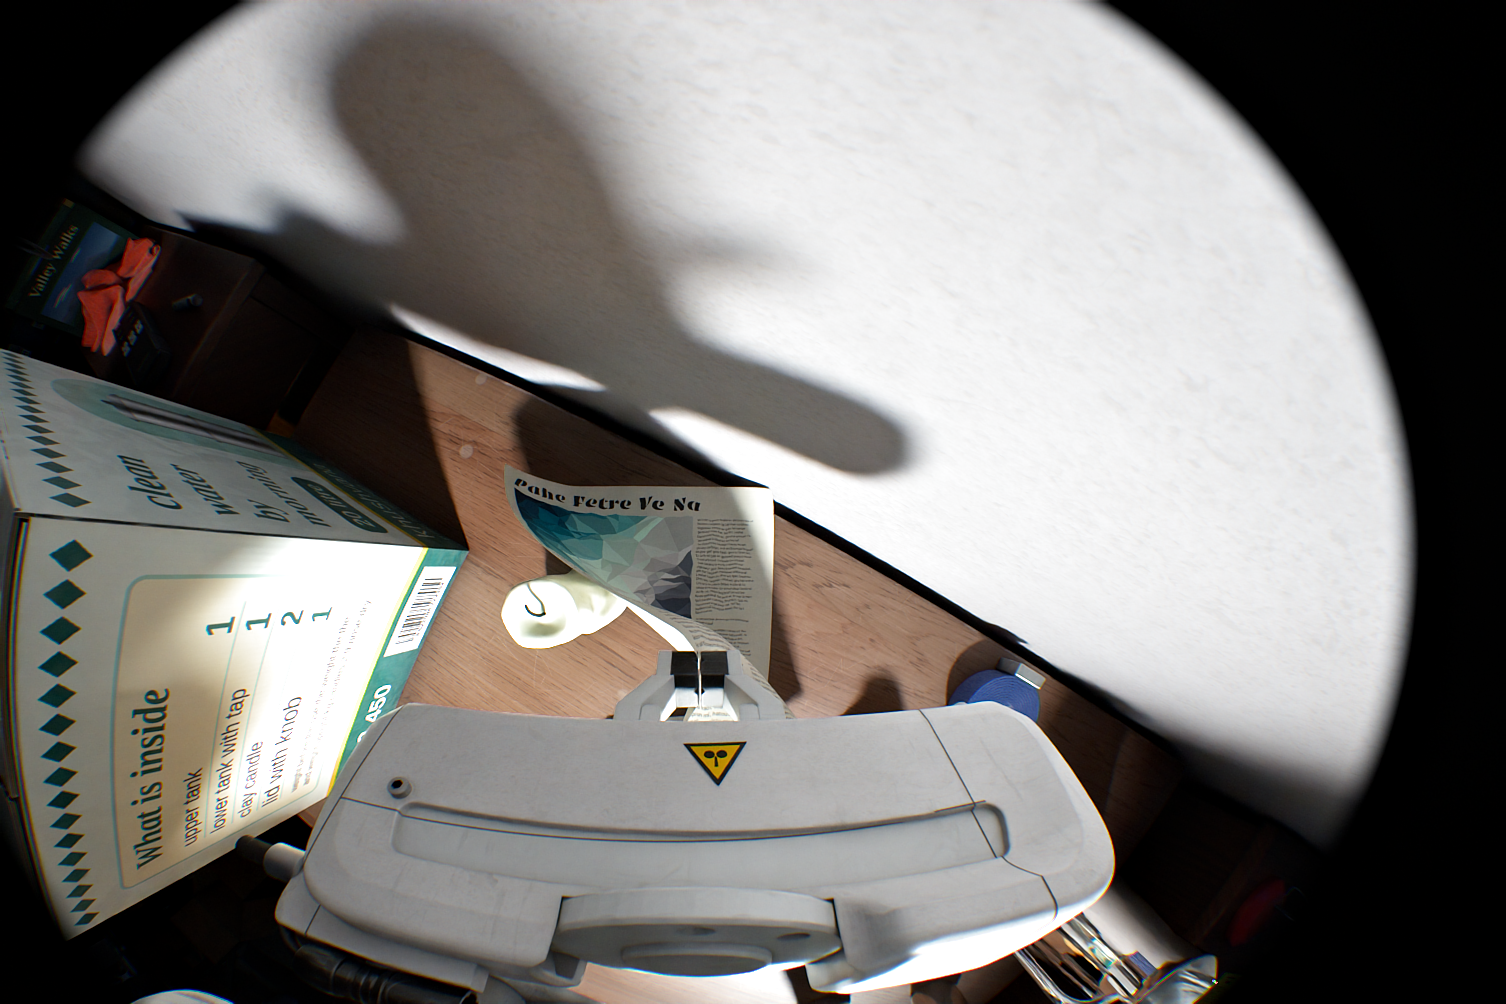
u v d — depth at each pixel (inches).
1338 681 2.35
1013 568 7.55
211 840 6.65
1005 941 2.02
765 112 1.98
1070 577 6.17
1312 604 2.17
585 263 5.23
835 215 2.68
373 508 12.36
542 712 13.87
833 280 3.47
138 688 4.42
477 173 3.80
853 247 2.93
